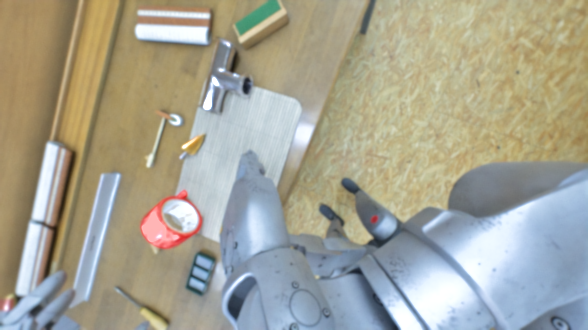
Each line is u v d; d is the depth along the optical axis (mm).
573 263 81
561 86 1003
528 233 83
